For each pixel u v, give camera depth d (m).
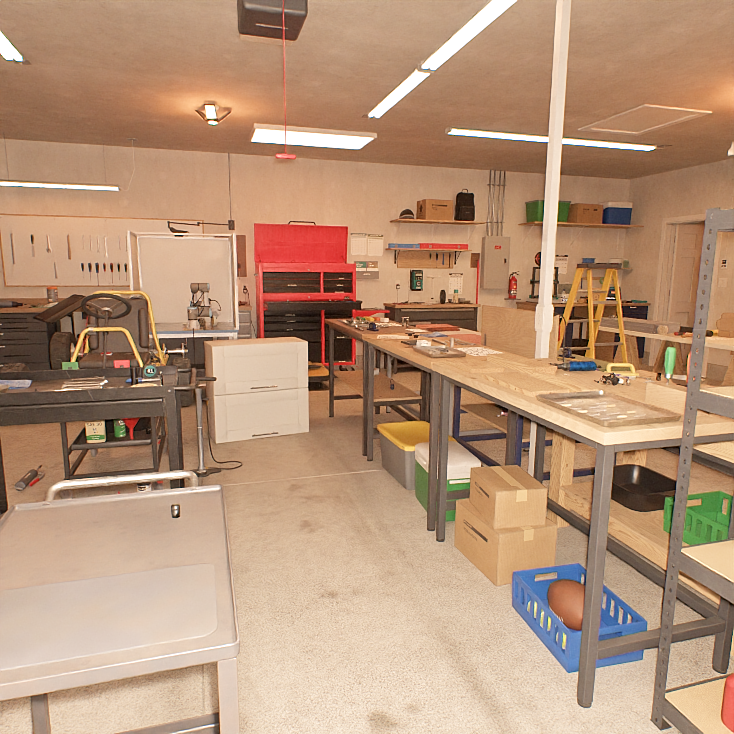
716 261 6.953
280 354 4.431
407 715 1.697
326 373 6.312
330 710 1.714
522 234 7.944
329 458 3.999
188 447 4.218
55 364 3.834
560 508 2.721
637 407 1.816
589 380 2.276
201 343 6.331
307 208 7.035
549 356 3.082
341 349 6.931
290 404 4.535
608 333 8.062
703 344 1.454
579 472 3.239
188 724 1.454
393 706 1.731
